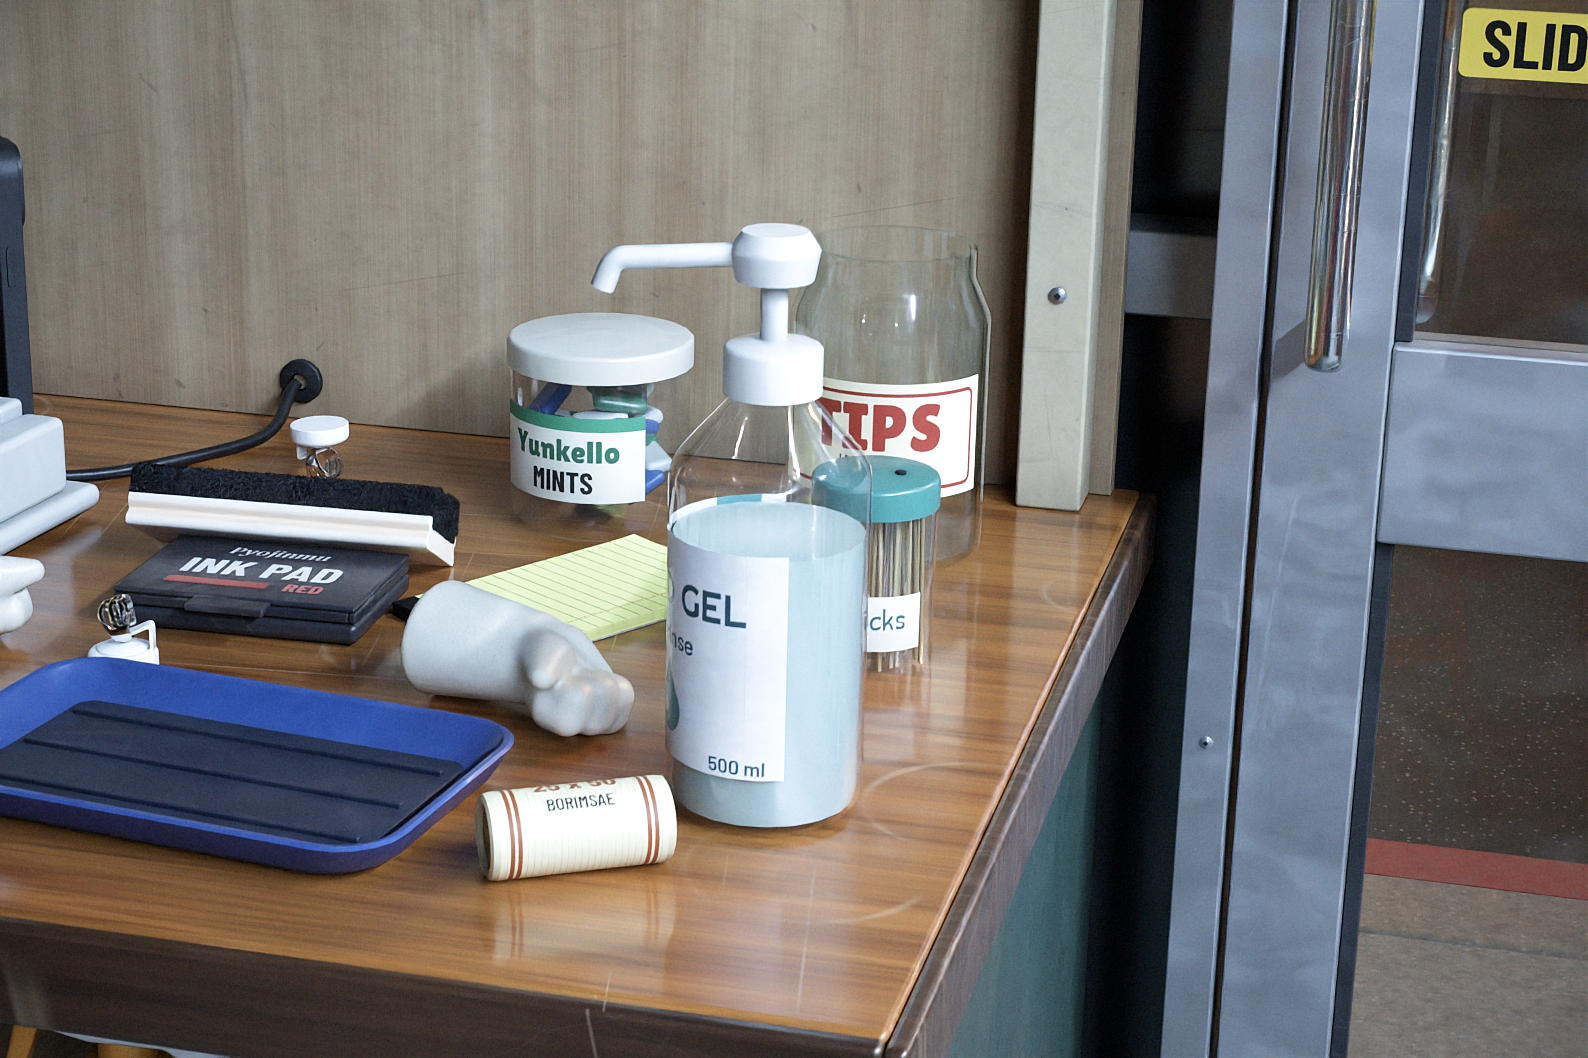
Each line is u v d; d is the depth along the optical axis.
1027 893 1.190
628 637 1.145
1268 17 1.213
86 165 1.413
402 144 1.369
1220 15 1.334
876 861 0.951
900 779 1.016
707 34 1.316
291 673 1.100
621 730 1.053
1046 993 1.283
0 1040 1.248
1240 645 1.317
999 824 0.982
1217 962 1.374
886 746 1.044
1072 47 1.247
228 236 1.406
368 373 1.409
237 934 0.890
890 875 0.941
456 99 1.356
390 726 1.027
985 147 1.300
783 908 0.916
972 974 0.931
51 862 0.936
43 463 1.240
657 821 0.930
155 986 0.886
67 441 1.381
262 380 1.425
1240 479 1.276
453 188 1.369
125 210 1.415
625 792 0.932
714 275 1.350
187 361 1.432
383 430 1.410
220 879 0.927
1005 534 1.279
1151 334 1.386
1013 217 1.307
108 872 0.930
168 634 1.137
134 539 1.246
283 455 1.367
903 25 1.293
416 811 0.971
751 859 0.950
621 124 1.339
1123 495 1.337
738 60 1.316
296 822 0.957
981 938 0.943
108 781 0.986
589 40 1.331
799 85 1.313
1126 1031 1.503
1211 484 1.280
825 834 0.970
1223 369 1.263
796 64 1.310
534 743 1.040
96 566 1.211
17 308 1.309
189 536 1.197
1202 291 1.321
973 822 0.982
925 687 1.101
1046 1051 1.303
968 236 1.315
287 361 1.418
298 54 1.368
